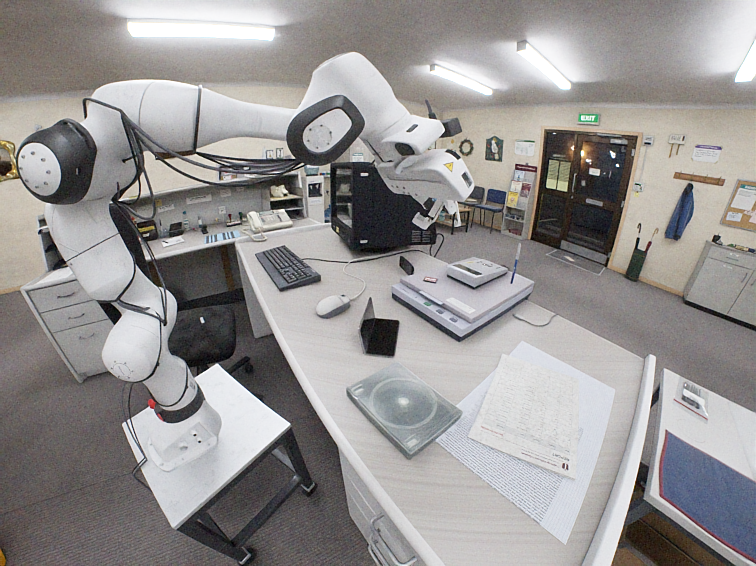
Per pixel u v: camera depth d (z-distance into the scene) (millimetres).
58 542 424
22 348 1208
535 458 333
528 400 455
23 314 1622
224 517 666
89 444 767
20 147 159
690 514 187
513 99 3603
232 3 1270
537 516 249
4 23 738
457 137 5272
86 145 206
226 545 440
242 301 2220
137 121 230
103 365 1150
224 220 1898
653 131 2187
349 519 726
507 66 2361
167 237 1564
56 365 1146
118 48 1407
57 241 251
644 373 456
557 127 3363
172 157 2971
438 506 288
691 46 1007
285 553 589
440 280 855
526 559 202
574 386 469
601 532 198
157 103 230
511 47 1887
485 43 1924
